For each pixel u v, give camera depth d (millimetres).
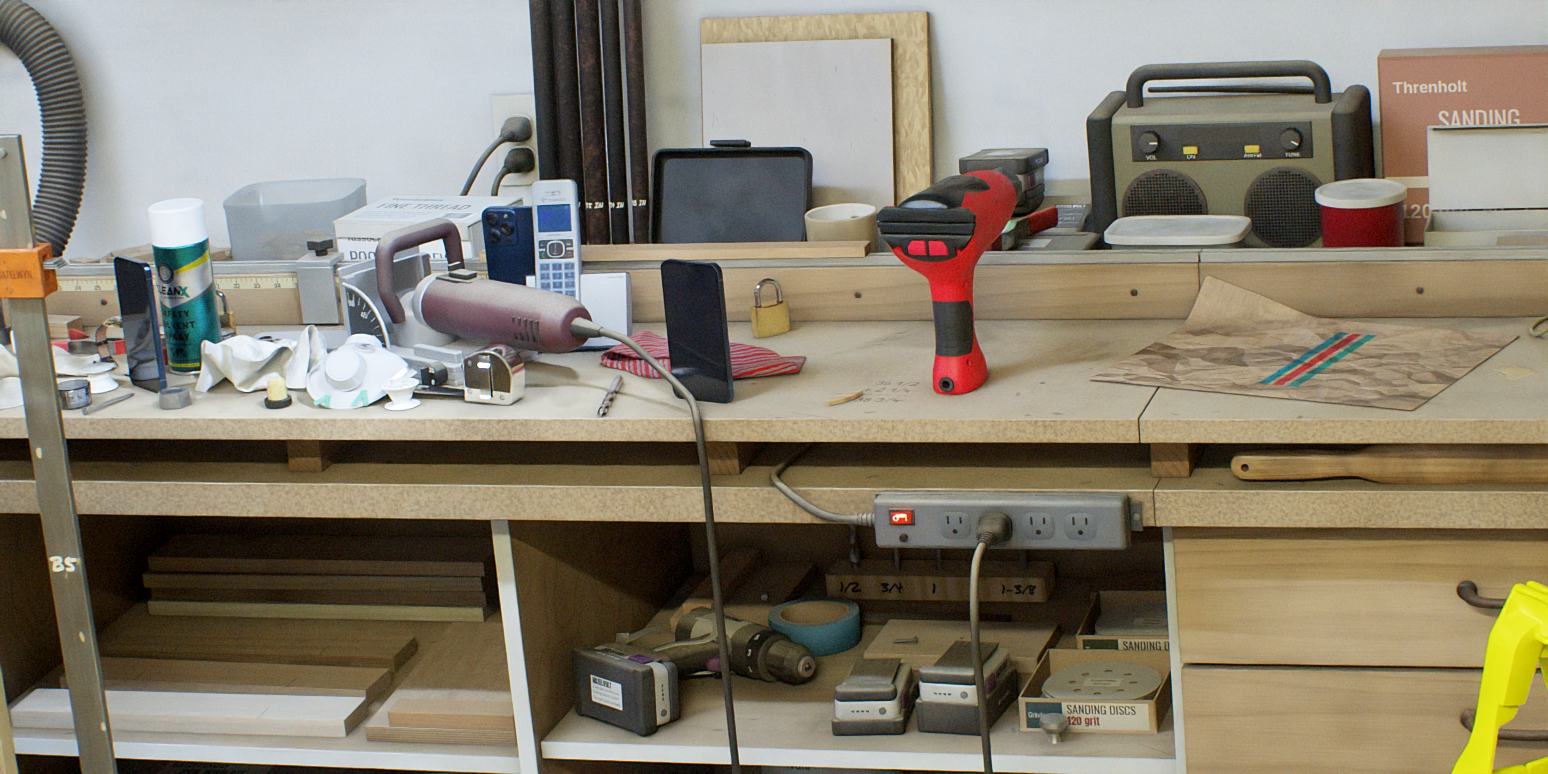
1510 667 2694
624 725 3927
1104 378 3595
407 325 3851
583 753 3910
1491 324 3671
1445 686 3573
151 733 4098
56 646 4343
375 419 3695
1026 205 4052
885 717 3848
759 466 3722
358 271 3889
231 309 4104
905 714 3866
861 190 4200
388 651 4239
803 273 3895
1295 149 3911
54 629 4339
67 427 3802
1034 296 3829
